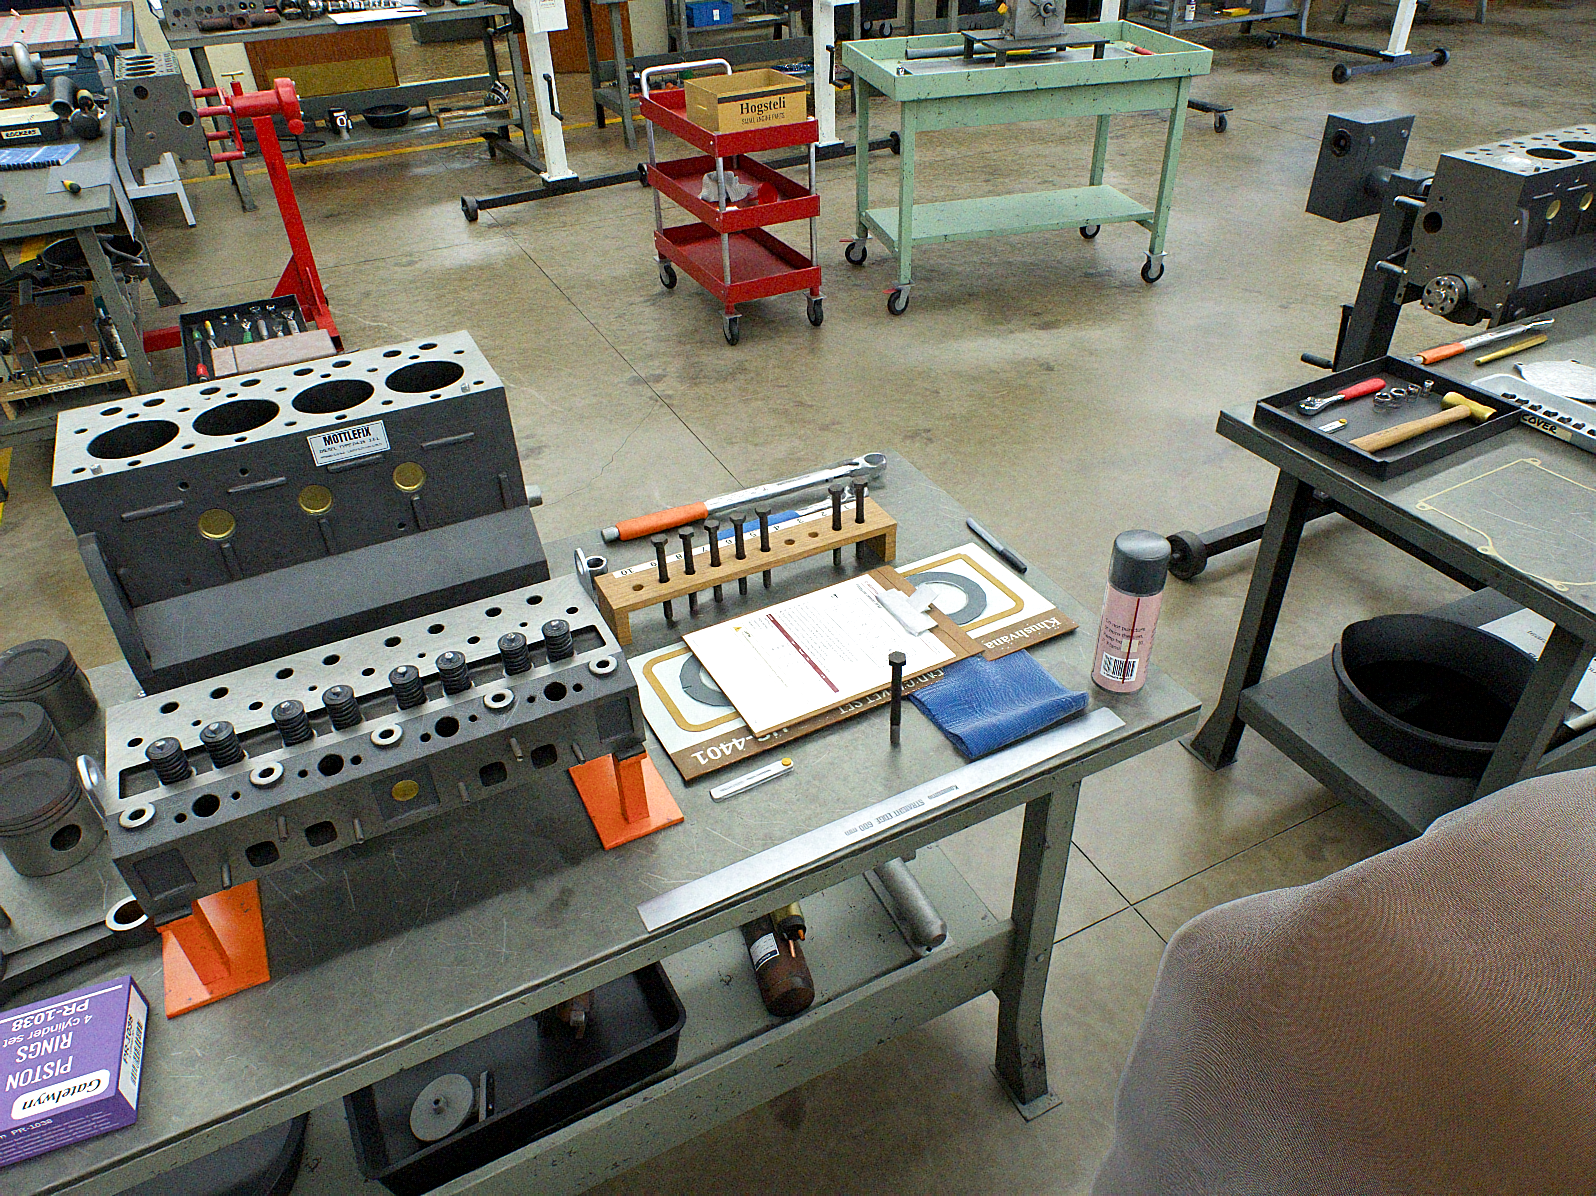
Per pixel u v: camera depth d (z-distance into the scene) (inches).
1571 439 70.63
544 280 193.67
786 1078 60.67
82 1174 35.60
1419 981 25.36
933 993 63.20
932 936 66.40
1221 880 84.72
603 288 189.76
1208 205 217.40
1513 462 69.23
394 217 225.33
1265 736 87.62
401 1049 39.37
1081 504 129.14
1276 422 73.36
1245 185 227.29
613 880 44.56
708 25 343.69
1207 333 167.65
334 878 45.02
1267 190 224.18
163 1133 36.55
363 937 42.65
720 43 362.24
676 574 57.58
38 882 45.27
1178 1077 29.42
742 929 68.49
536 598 46.50
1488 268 88.71
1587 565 60.21
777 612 57.61
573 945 42.09
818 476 67.95
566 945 42.10
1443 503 65.67
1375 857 28.34
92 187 128.73
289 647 50.13
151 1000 40.64
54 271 165.19
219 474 46.51
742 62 287.84
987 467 136.69
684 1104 57.30
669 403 153.38
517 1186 54.26
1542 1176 22.40
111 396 137.96
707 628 56.70
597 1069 58.72
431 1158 56.18
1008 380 156.37
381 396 49.64
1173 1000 29.98
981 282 187.26
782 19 352.64
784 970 64.67
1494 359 80.99
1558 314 87.70
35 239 219.95
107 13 232.09
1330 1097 25.50
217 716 40.77
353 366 52.36
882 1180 67.19
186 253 210.62
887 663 53.73
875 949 69.41
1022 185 231.47
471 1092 60.77
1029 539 123.48
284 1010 40.16
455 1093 61.04
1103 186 193.71
